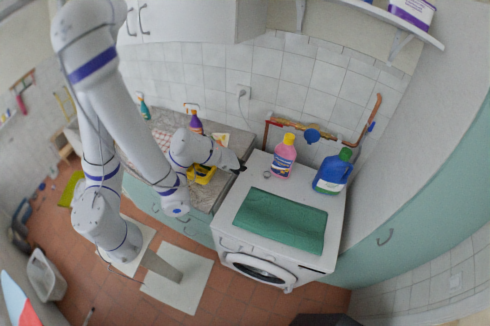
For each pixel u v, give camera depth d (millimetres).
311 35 667
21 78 956
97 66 229
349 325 595
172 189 548
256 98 1015
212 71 991
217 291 1317
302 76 823
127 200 1791
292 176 1038
